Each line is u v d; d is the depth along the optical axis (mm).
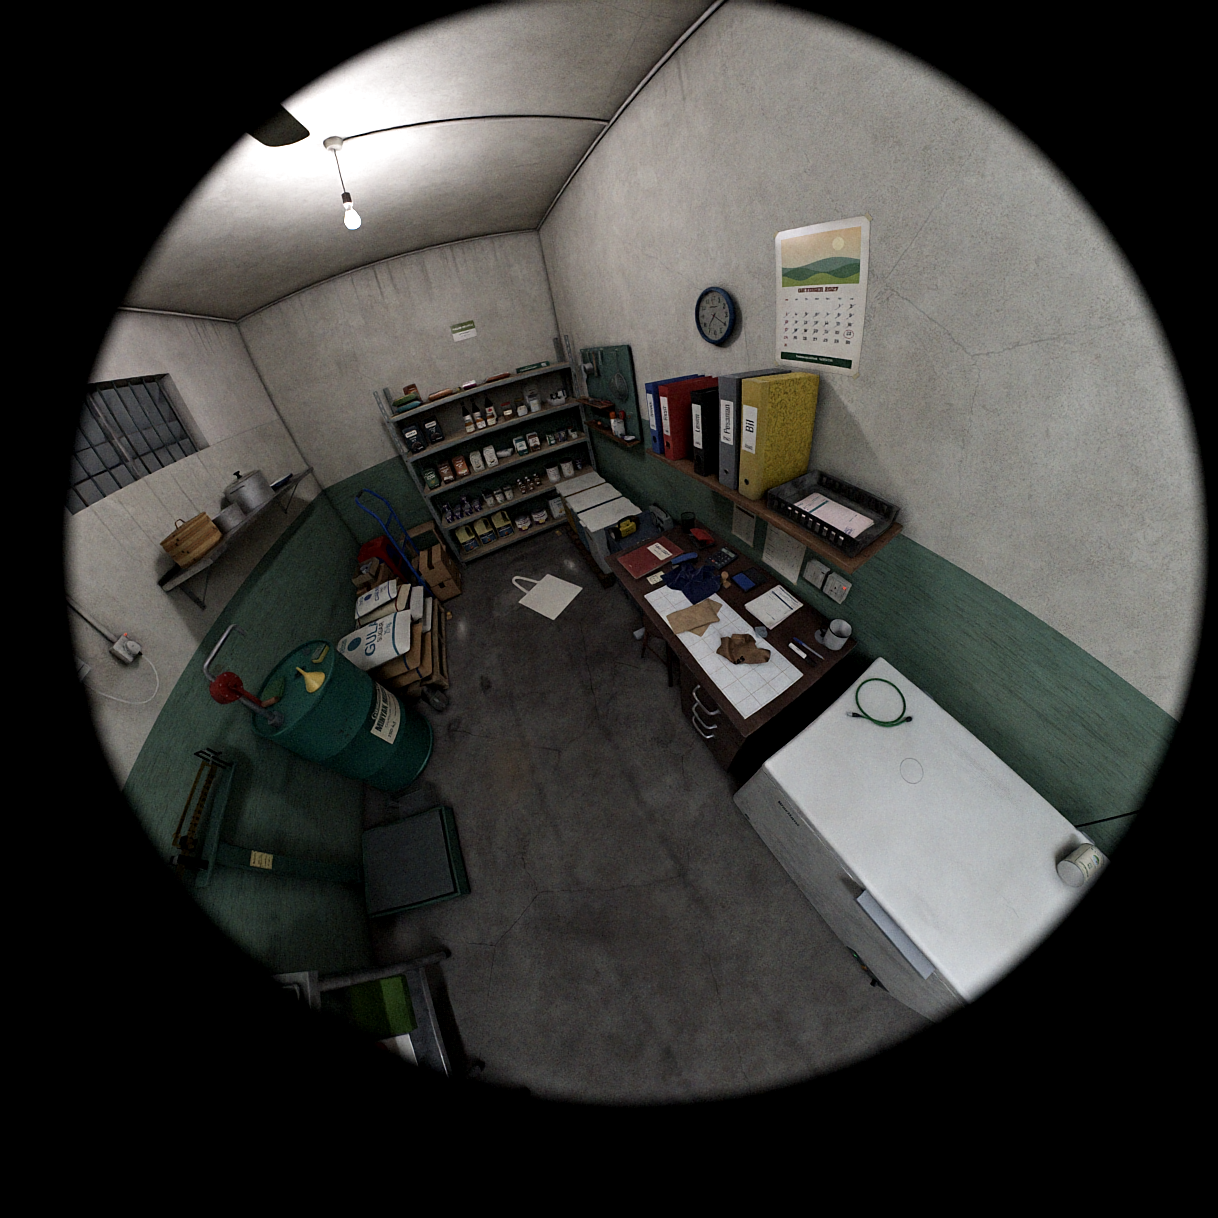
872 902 380
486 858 1063
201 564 689
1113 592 275
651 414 1214
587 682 1855
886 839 468
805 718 1465
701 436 991
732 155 563
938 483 600
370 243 1243
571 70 455
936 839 424
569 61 414
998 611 530
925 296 434
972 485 522
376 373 1988
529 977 645
